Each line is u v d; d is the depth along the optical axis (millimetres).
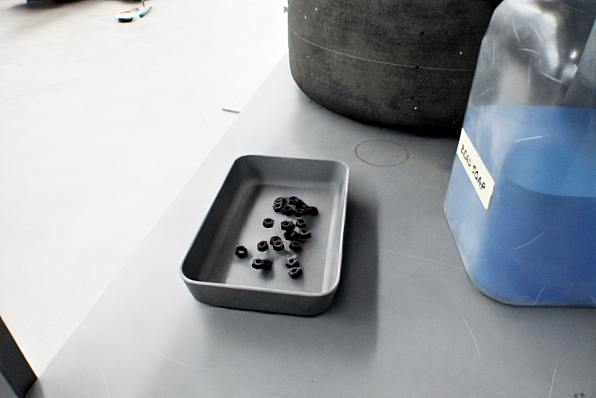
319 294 329
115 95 2373
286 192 490
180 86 2484
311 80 644
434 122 573
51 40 3178
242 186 496
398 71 546
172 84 2508
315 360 323
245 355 325
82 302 1208
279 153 568
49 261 1336
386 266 402
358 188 504
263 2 4232
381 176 525
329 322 350
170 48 3047
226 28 3473
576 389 306
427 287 382
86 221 1494
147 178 1713
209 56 2914
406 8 505
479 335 341
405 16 509
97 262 1334
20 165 1784
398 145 588
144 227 1471
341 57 578
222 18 3726
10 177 1712
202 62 2816
